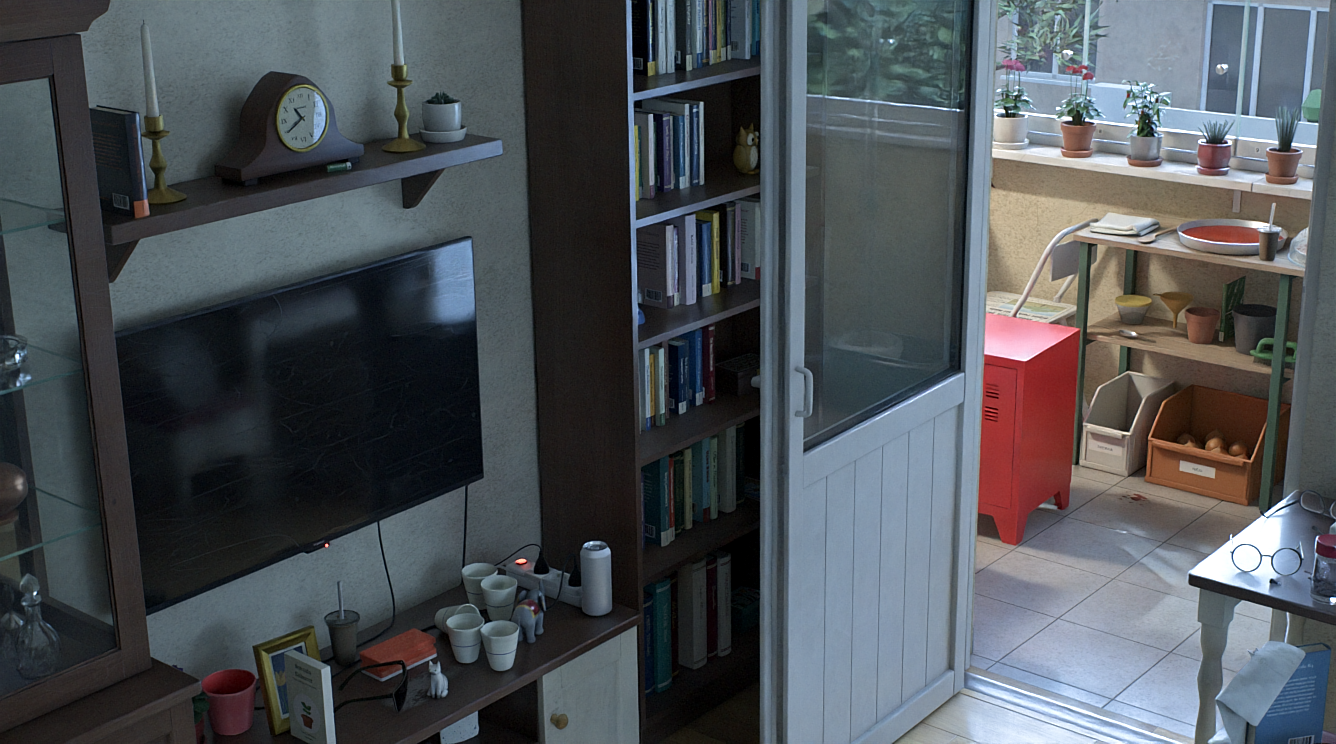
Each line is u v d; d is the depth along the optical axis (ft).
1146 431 20.206
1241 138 19.755
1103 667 15.834
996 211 21.693
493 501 14.128
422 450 12.998
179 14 11.128
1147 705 15.188
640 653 14.209
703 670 15.210
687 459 14.838
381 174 11.746
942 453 14.490
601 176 13.220
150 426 11.160
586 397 13.880
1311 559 11.885
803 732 13.523
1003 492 18.242
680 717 14.902
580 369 13.848
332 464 12.363
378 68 12.423
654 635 14.722
